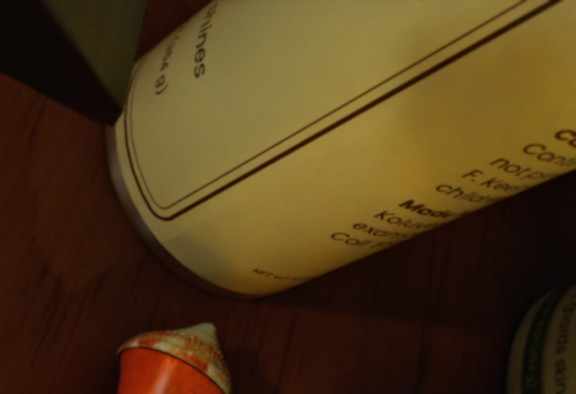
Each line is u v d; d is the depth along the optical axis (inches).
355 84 7.03
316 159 7.54
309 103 7.34
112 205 9.04
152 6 10.14
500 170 7.13
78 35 2.09
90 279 8.65
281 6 7.48
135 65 9.45
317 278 10.32
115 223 9.00
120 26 2.75
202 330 8.37
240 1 8.03
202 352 7.98
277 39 7.46
